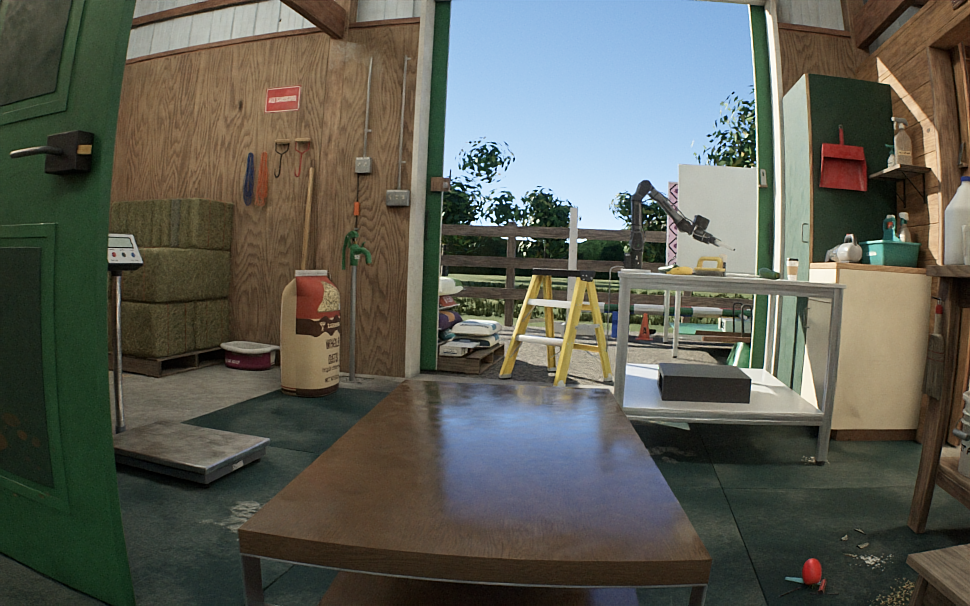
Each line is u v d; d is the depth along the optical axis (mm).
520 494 1002
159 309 3972
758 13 4117
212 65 4800
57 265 1176
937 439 1644
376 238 4551
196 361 4375
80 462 1187
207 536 1701
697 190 5827
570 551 785
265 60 4692
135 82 4985
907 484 2146
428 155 4680
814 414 2505
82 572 1214
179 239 4389
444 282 5090
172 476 2104
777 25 3885
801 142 3485
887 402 2821
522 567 762
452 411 1578
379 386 4190
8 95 1208
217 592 1383
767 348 3708
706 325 6885
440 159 4663
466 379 4583
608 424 1481
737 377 2761
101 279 1168
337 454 1172
